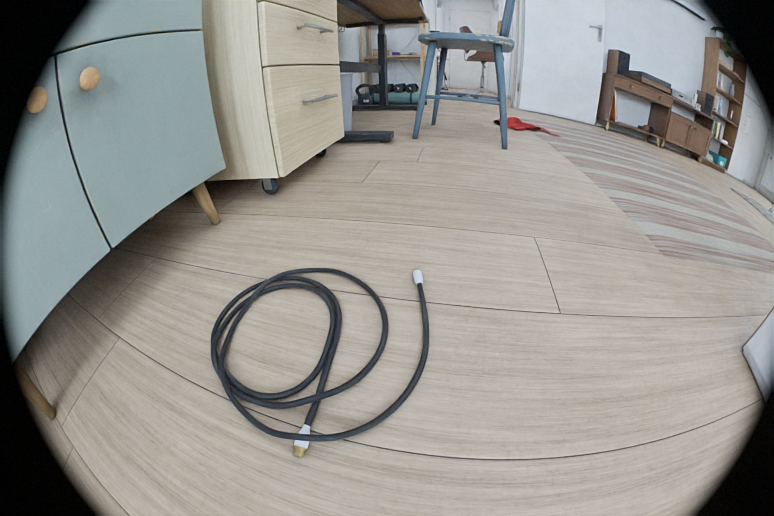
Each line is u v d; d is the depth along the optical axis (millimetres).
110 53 167
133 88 234
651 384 217
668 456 139
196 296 361
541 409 226
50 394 151
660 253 429
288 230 512
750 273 337
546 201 608
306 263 427
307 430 211
